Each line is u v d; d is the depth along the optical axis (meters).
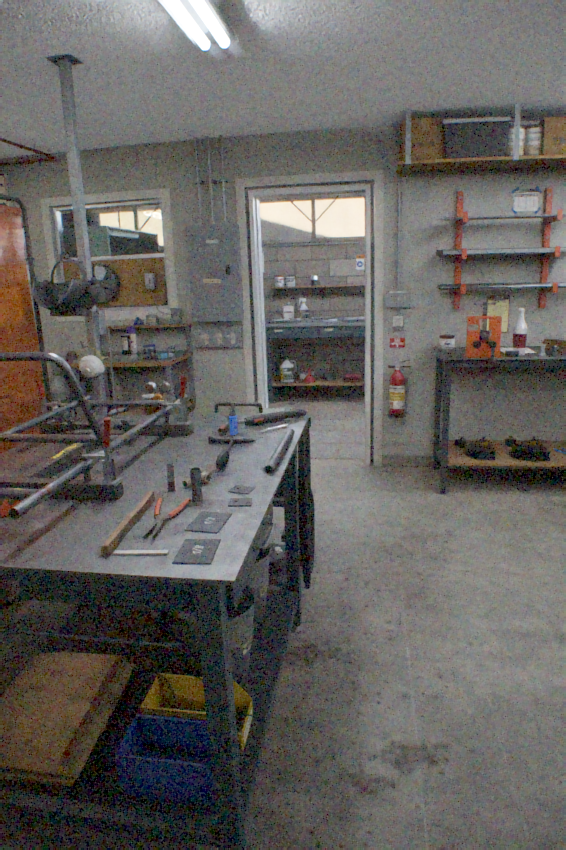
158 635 1.989
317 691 1.958
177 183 3.910
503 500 3.521
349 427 5.320
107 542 1.105
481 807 1.484
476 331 3.333
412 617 2.364
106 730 1.559
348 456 4.487
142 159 3.902
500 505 3.448
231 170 3.833
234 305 3.987
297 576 2.224
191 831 1.257
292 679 2.023
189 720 1.427
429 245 3.768
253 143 3.764
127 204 4.042
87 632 2.015
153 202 4.010
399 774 1.605
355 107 3.193
